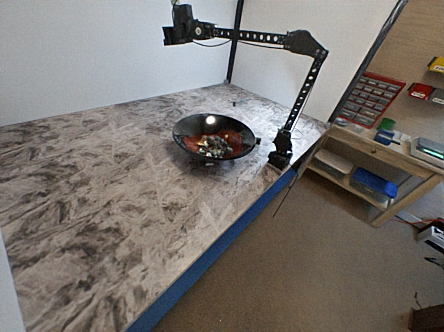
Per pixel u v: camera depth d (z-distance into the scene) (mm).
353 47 1167
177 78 1465
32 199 613
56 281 454
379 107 1514
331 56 1262
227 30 683
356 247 1504
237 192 765
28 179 671
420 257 1516
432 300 1269
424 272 1420
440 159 1211
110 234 560
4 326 339
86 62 987
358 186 1769
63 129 928
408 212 1777
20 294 426
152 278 487
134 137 960
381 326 1113
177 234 590
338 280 1284
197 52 1474
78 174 721
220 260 1277
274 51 1502
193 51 1442
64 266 481
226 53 1716
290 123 811
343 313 1137
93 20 919
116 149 867
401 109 1515
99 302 435
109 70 1086
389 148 1358
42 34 820
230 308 1077
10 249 493
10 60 792
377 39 1054
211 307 1068
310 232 1553
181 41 775
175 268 513
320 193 1939
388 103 1429
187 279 963
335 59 1254
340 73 1268
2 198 601
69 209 604
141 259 519
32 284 443
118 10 971
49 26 823
